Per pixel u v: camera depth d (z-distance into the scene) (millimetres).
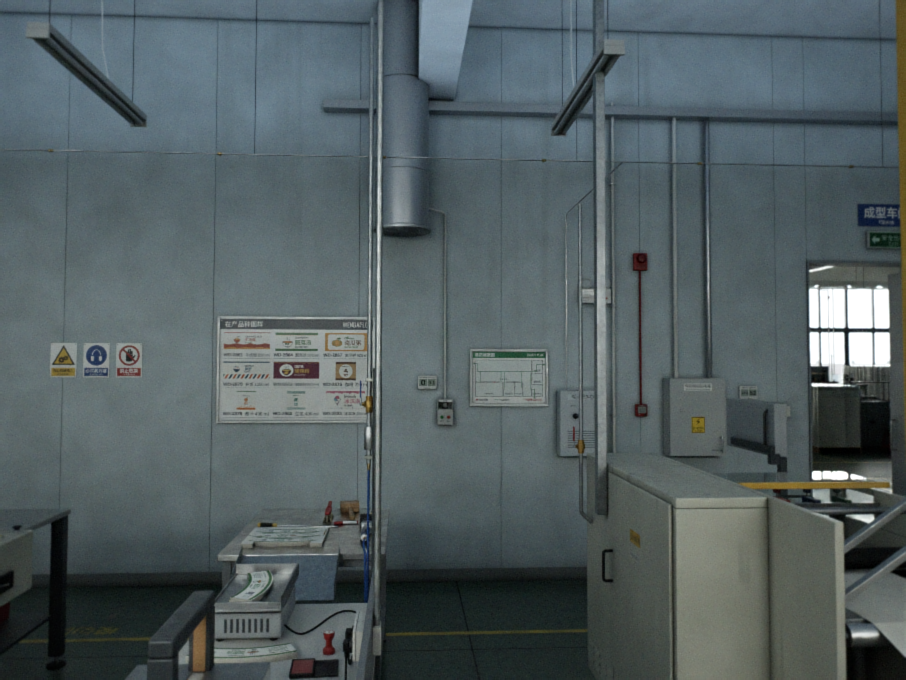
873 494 3161
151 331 5717
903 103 1423
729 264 6019
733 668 2662
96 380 5677
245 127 5825
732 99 6078
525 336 5893
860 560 2851
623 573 3253
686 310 5982
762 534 2689
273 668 2245
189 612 1703
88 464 5648
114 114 5767
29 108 5730
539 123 5971
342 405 5775
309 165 5844
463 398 5843
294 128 5849
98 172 5742
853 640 2250
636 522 3075
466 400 5844
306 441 5755
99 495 5644
